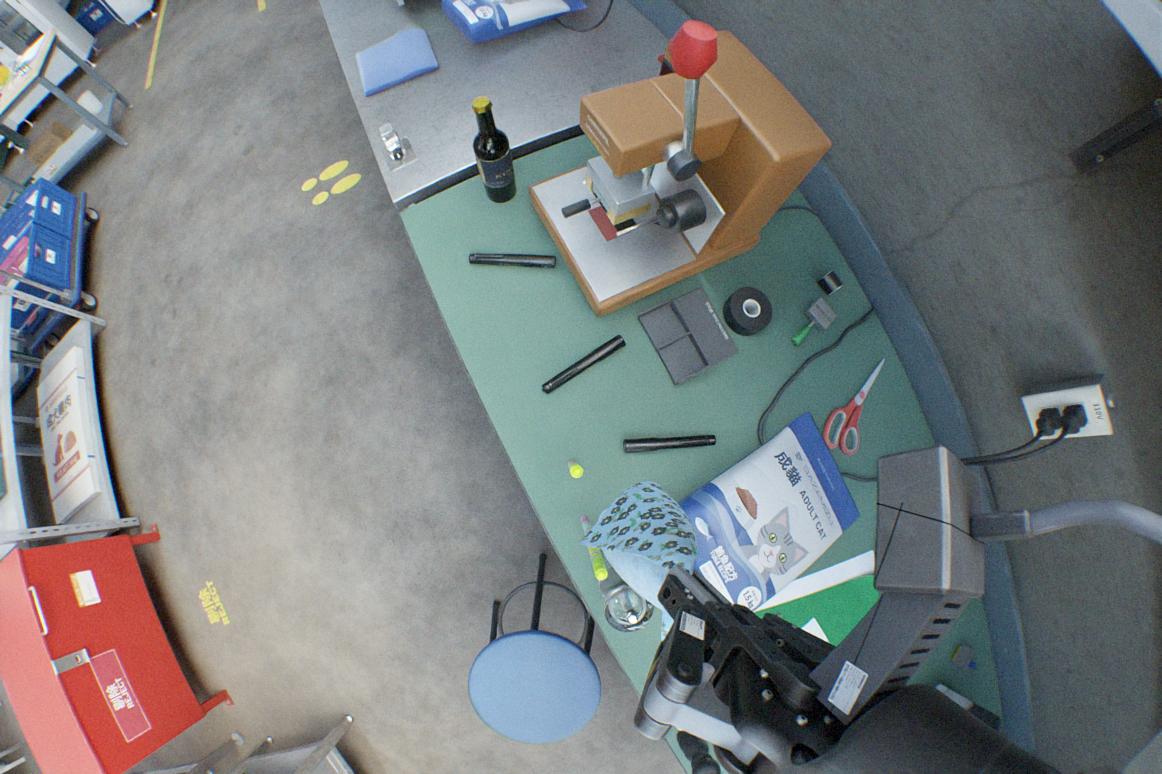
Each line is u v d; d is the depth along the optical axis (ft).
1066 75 0.610
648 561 0.765
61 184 4.896
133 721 2.376
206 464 4.289
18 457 4.068
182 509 4.188
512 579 4.268
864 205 1.858
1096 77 0.524
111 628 2.738
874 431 1.918
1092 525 1.089
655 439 1.824
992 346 1.459
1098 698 1.019
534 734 2.373
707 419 1.900
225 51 5.348
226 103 5.110
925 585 0.253
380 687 4.020
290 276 4.656
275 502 4.273
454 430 4.462
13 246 3.146
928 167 1.367
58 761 1.653
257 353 4.507
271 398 4.438
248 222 4.759
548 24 2.245
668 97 1.143
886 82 1.301
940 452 0.283
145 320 4.520
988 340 1.470
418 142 2.069
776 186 1.339
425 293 4.661
